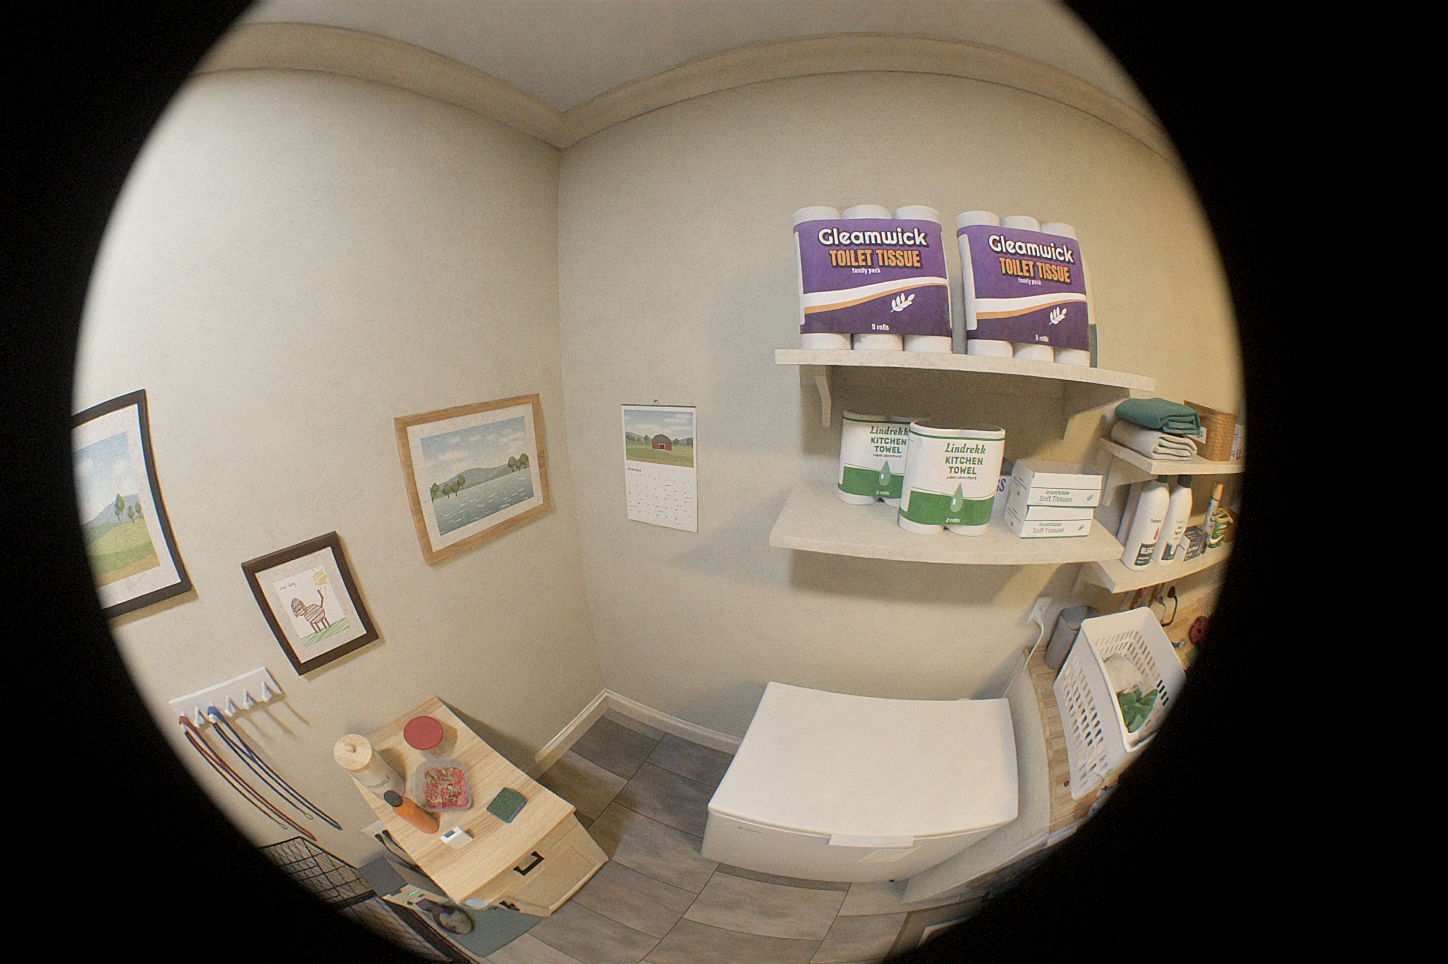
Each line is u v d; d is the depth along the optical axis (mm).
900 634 897
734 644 1219
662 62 812
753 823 510
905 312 565
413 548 855
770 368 1001
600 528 1434
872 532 653
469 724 921
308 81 294
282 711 348
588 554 1501
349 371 686
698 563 1233
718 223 988
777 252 924
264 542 462
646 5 531
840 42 569
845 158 758
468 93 757
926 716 676
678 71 838
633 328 1197
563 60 755
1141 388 233
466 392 1019
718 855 648
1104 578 350
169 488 224
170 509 219
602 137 1112
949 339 544
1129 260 299
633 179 1090
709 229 1005
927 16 317
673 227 1059
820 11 472
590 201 1190
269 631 413
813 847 438
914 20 361
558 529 1403
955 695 780
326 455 638
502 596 1141
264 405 483
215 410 359
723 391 1083
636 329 1192
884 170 713
